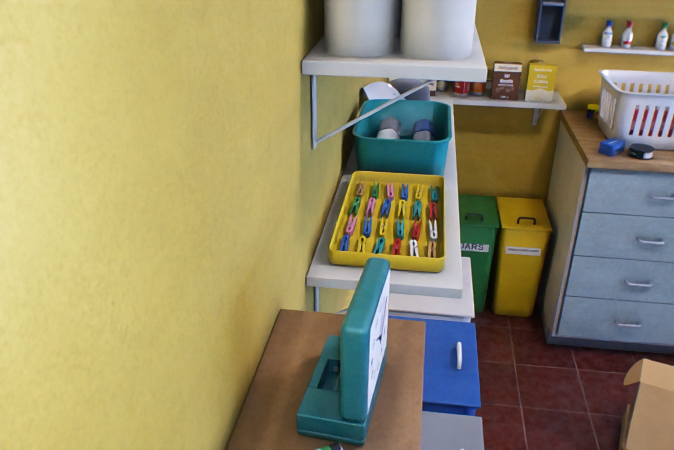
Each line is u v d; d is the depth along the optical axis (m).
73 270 0.338
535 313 2.951
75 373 0.347
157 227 0.444
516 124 2.858
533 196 3.005
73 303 0.340
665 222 2.341
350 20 0.893
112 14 0.359
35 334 0.307
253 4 0.640
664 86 2.524
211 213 0.558
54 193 0.315
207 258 0.556
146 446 0.450
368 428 0.671
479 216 2.796
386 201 1.289
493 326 2.863
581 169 2.358
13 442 0.294
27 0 0.281
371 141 1.378
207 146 0.535
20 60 0.280
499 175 2.981
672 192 2.284
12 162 0.280
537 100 2.608
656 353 2.690
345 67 0.888
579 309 2.565
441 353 1.795
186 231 0.501
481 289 2.884
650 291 2.482
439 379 1.698
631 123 2.516
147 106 0.414
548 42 2.589
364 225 1.194
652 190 2.292
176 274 0.486
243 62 0.621
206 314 0.564
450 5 0.867
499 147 2.919
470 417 1.573
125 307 0.403
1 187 0.274
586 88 2.739
